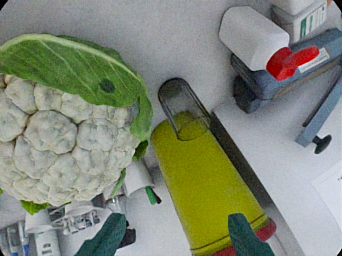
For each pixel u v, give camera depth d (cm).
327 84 41.1
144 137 17.2
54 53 12.0
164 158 38.1
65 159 12.7
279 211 33.0
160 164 40.4
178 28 24.4
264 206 41.9
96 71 13.4
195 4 22.4
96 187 15.9
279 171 36.0
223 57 32.6
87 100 12.0
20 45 11.4
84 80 12.4
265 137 39.8
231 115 44.3
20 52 11.0
